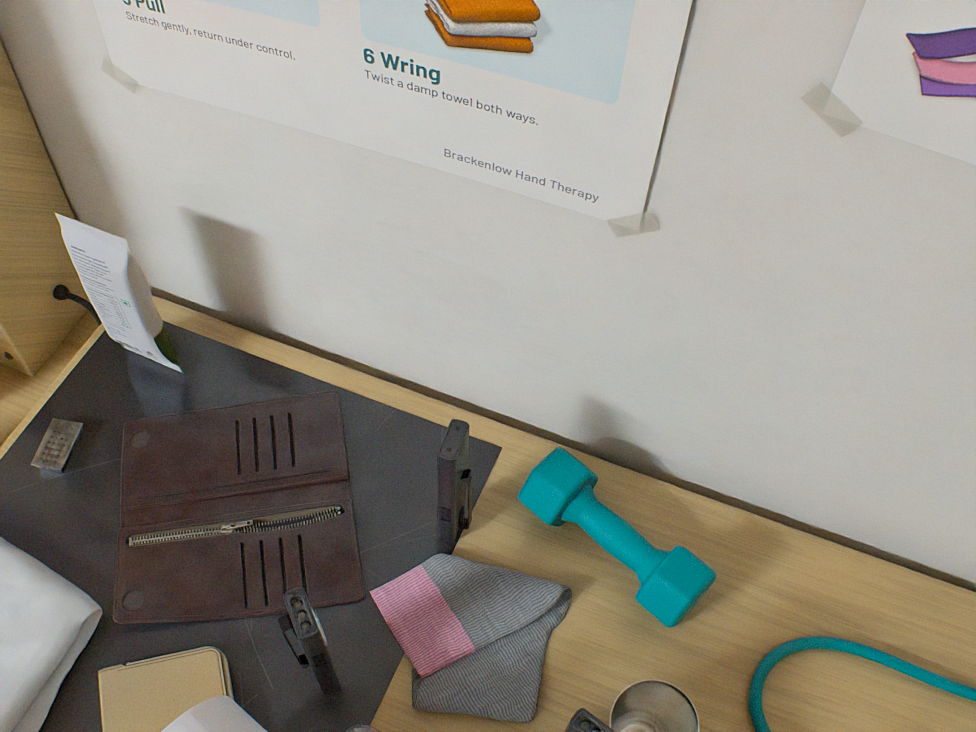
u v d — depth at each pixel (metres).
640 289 0.630
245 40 0.581
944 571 0.747
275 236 0.751
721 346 0.642
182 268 0.851
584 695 0.662
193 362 0.831
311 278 0.779
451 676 0.653
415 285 0.728
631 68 0.488
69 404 0.795
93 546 0.713
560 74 0.510
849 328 0.578
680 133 0.514
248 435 0.774
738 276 0.583
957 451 0.625
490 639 0.675
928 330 0.550
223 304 0.873
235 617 0.681
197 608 0.678
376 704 0.650
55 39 0.658
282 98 0.612
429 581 0.705
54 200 0.813
